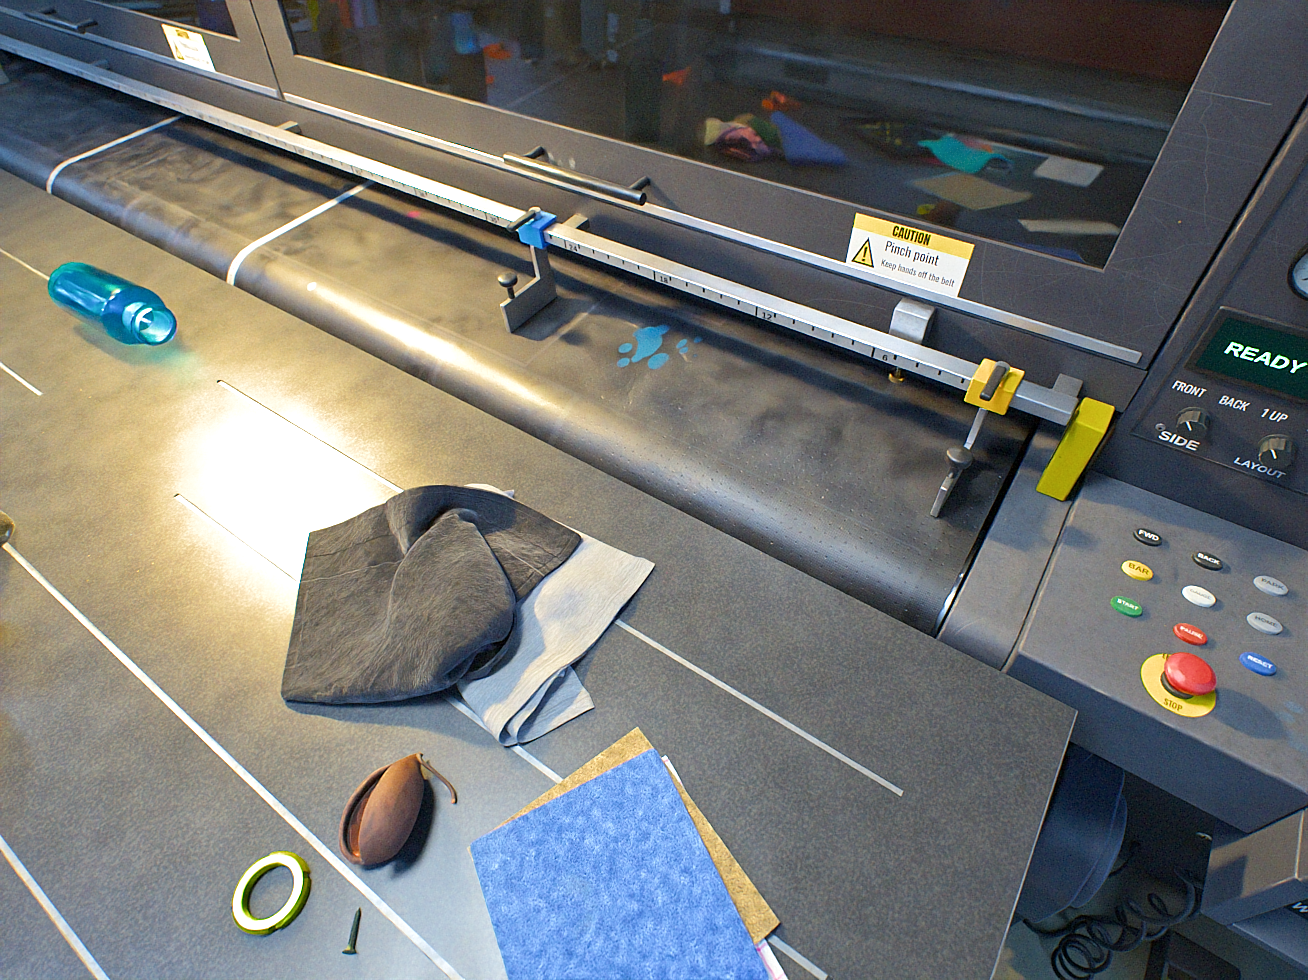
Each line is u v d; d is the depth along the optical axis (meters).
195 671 0.725
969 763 0.630
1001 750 0.636
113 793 0.648
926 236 0.757
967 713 0.660
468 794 0.633
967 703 0.666
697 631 0.728
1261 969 1.262
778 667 0.698
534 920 0.557
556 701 0.683
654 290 1.124
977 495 0.826
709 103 1.580
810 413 0.927
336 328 1.143
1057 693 0.687
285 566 0.806
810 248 0.846
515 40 1.904
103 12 1.447
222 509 0.866
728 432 0.912
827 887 0.573
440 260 1.210
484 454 0.906
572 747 0.656
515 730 0.651
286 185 1.416
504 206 1.058
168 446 0.943
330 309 1.153
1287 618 0.690
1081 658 0.673
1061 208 1.226
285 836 0.617
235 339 1.091
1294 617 0.690
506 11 2.068
